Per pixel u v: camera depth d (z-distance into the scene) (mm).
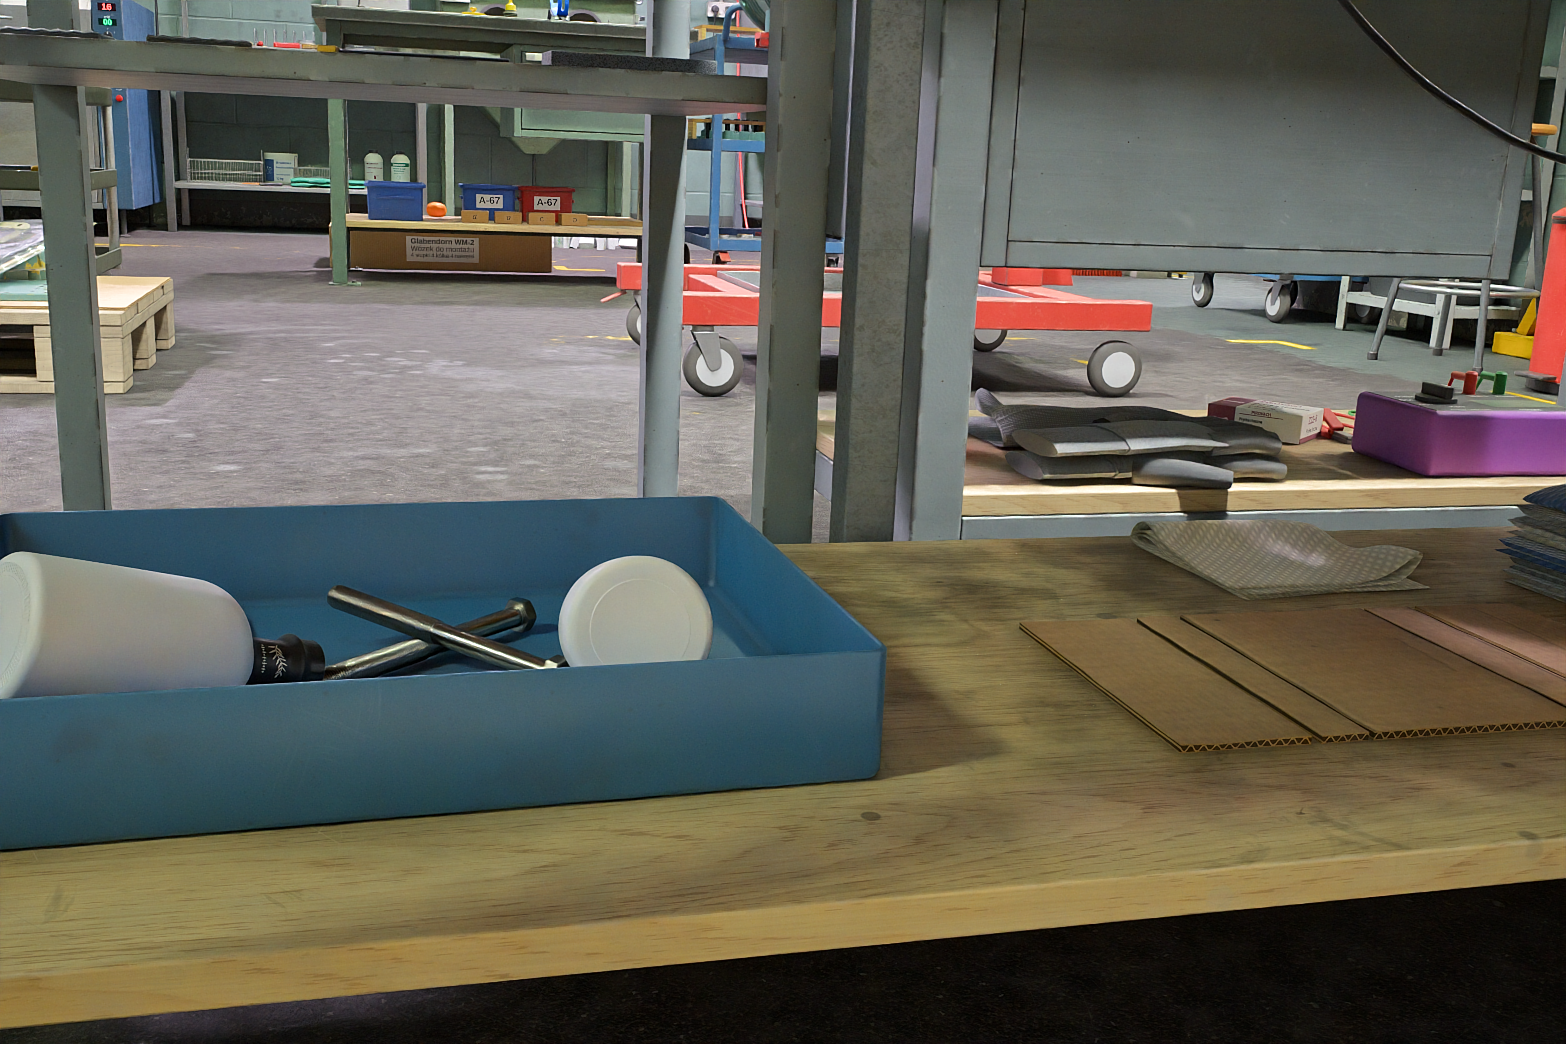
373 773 591
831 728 645
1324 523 1331
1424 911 987
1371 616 922
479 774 604
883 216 1070
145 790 567
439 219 5195
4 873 543
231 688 568
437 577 881
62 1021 487
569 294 4853
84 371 1517
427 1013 822
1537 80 1286
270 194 7638
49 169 1465
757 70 7631
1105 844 606
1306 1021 852
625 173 7468
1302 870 600
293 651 694
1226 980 892
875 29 1037
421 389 2878
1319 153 1251
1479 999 883
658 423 1680
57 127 1458
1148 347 4089
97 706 555
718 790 638
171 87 1357
